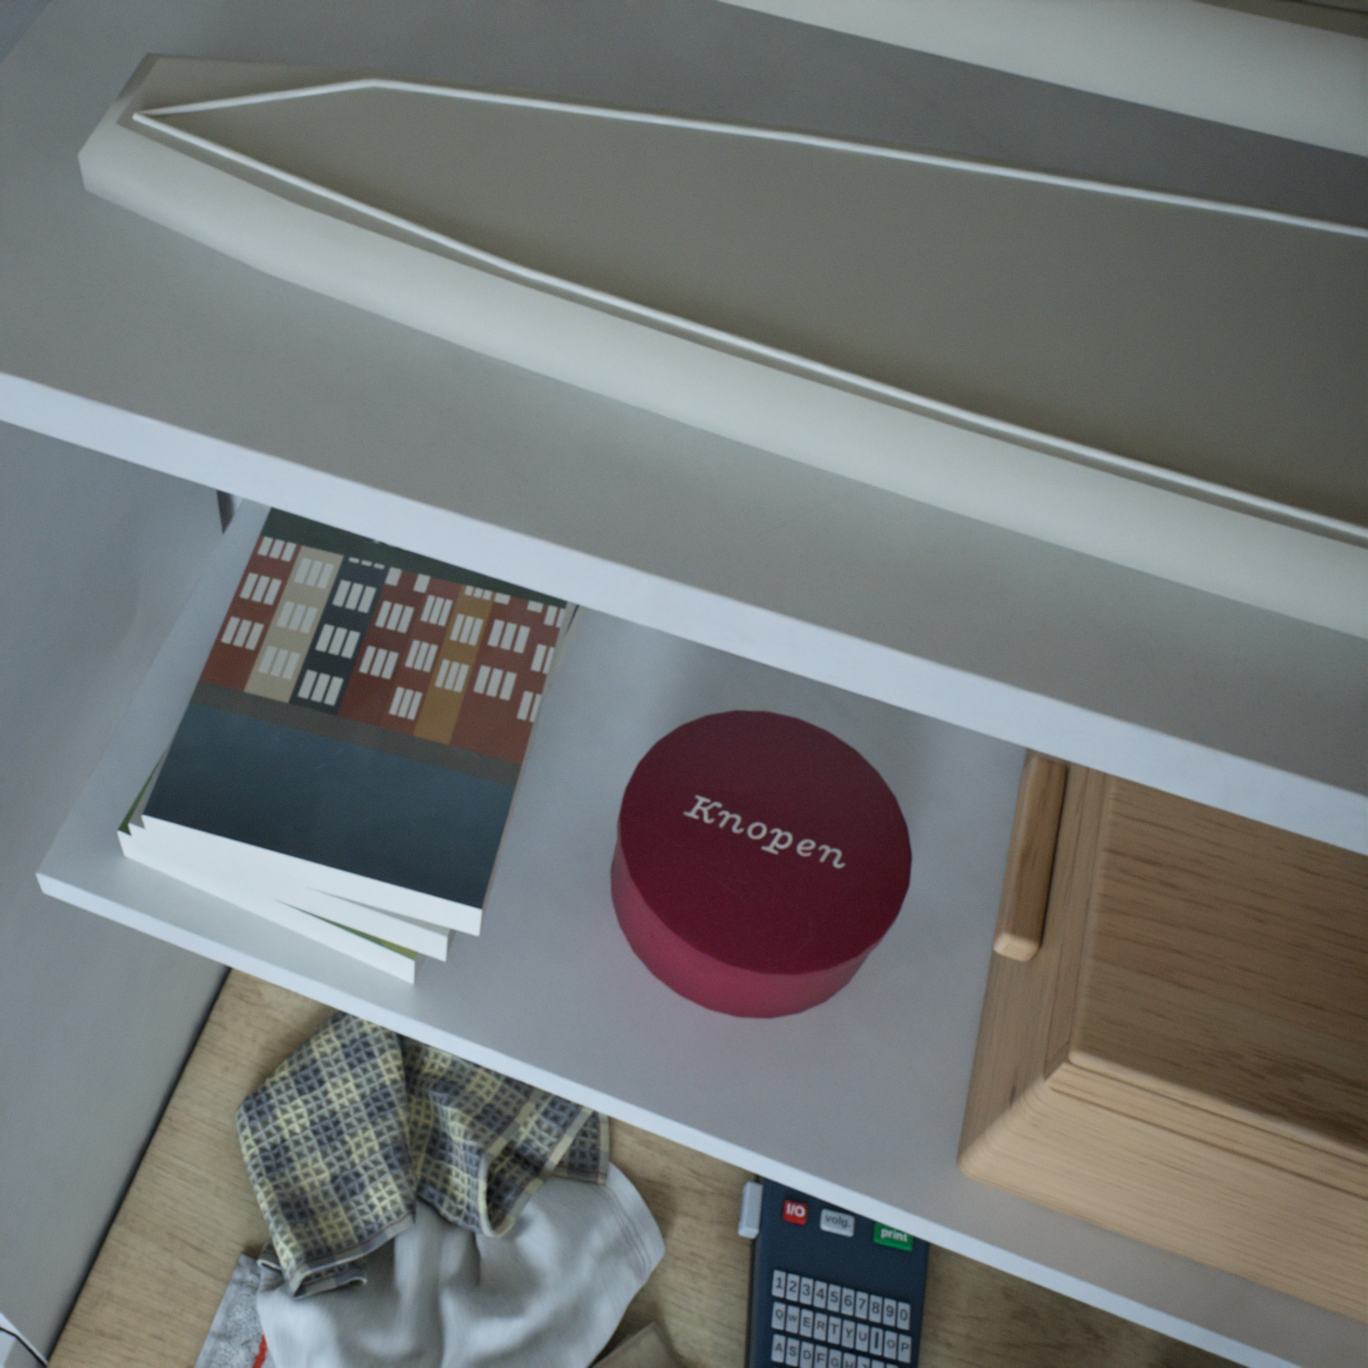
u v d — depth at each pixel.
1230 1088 0.502
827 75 0.466
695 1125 0.631
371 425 0.395
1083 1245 0.603
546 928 0.678
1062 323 0.380
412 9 0.488
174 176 0.420
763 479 0.383
